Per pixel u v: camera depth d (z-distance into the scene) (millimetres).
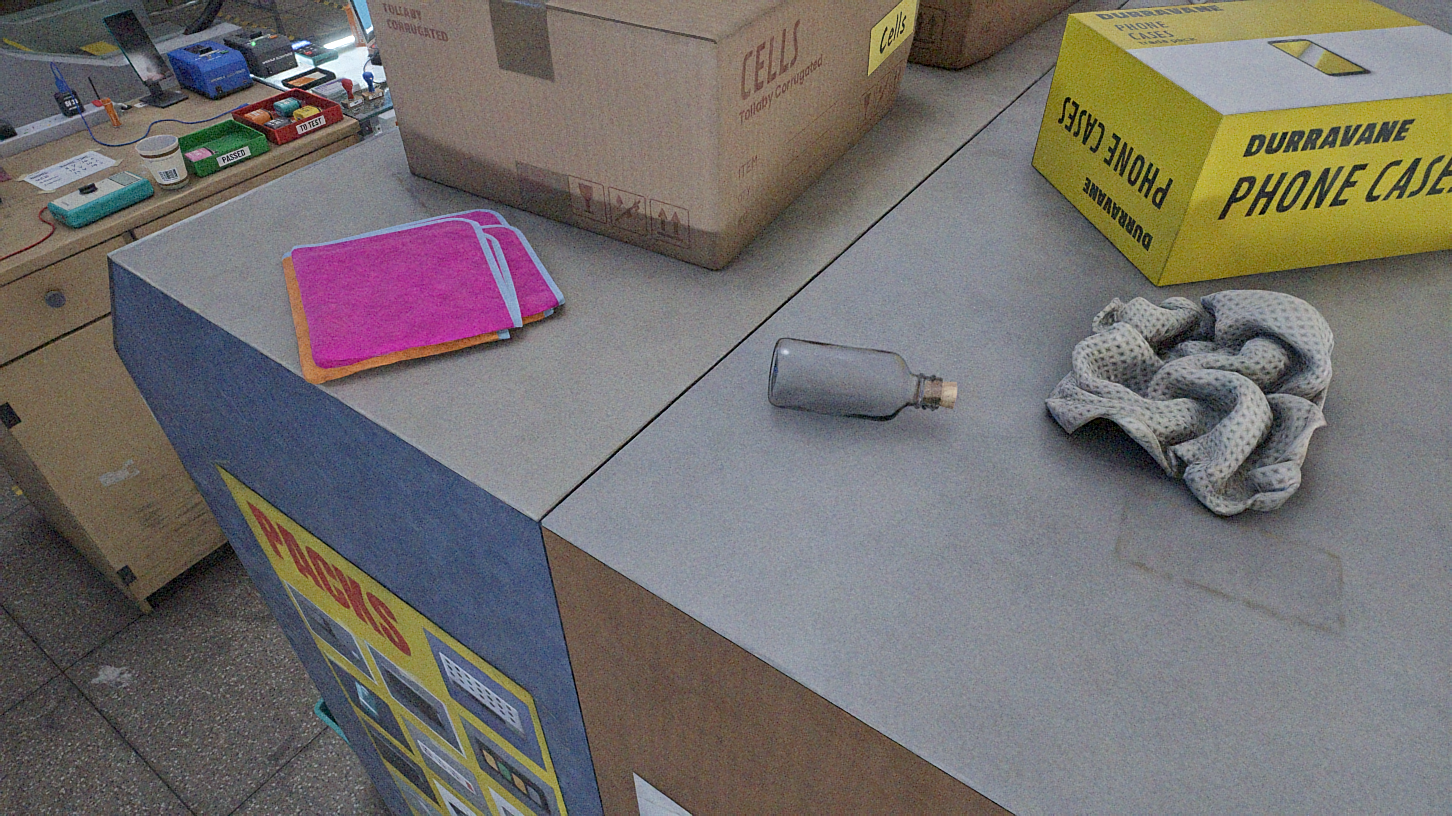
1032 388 511
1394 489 450
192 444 798
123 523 1905
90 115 1967
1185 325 516
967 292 585
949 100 821
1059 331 552
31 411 1664
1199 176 533
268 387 577
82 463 1782
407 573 623
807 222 655
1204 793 334
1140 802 331
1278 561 416
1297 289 585
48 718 1868
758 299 581
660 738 508
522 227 653
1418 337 545
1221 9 646
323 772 1776
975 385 514
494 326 539
